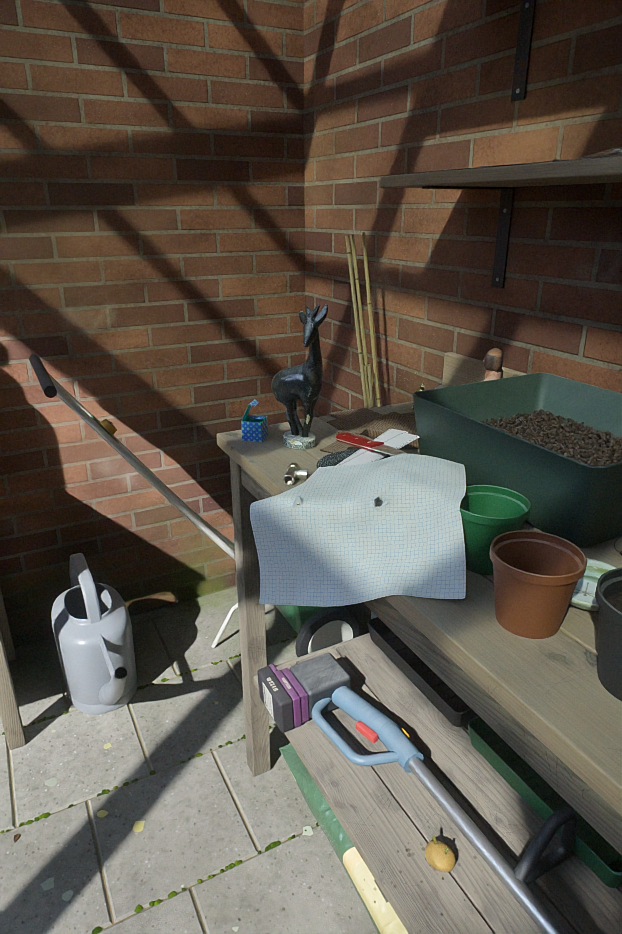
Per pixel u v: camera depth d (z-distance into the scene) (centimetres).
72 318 165.9
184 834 133.2
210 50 159.5
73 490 181.9
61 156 152.3
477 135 119.9
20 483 174.2
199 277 177.8
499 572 60.4
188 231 172.1
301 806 139.3
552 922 82.2
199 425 193.4
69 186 155.2
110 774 147.4
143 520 195.5
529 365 118.6
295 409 112.2
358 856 119.6
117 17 148.0
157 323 176.8
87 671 158.3
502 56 111.3
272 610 207.5
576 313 107.1
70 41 145.3
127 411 181.3
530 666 57.4
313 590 77.3
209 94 162.9
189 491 199.5
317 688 121.1
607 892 92.2
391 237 150.0
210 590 215.9
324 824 128.7
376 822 102.8
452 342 137.1
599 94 96.2
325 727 115.4
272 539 79.3
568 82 100.6
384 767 112.9
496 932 87.2
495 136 116.0
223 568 215.3
